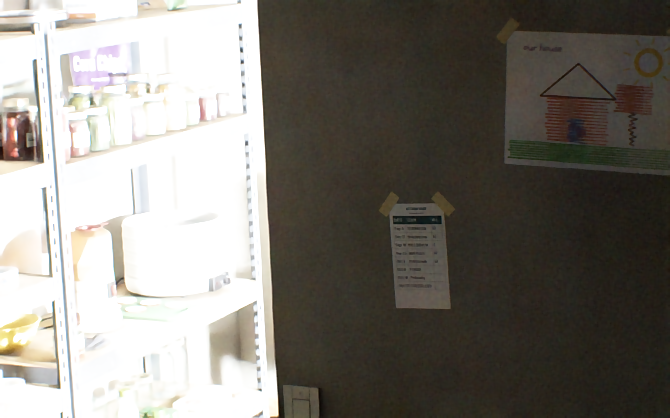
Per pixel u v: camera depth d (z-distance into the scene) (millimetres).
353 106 2887
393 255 2899
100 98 4985
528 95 2743
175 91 5243
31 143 4735
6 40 4382
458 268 2851
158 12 5309
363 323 2949
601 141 2701
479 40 2766
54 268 4607
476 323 2853
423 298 2888
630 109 2671
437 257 2863
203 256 5489
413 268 2886
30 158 4740
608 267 2733
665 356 2716
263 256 6527
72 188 5542
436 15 2792
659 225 2684
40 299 4554
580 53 2692
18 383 4585
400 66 2836
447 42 2791
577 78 2701
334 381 2994
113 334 5082
